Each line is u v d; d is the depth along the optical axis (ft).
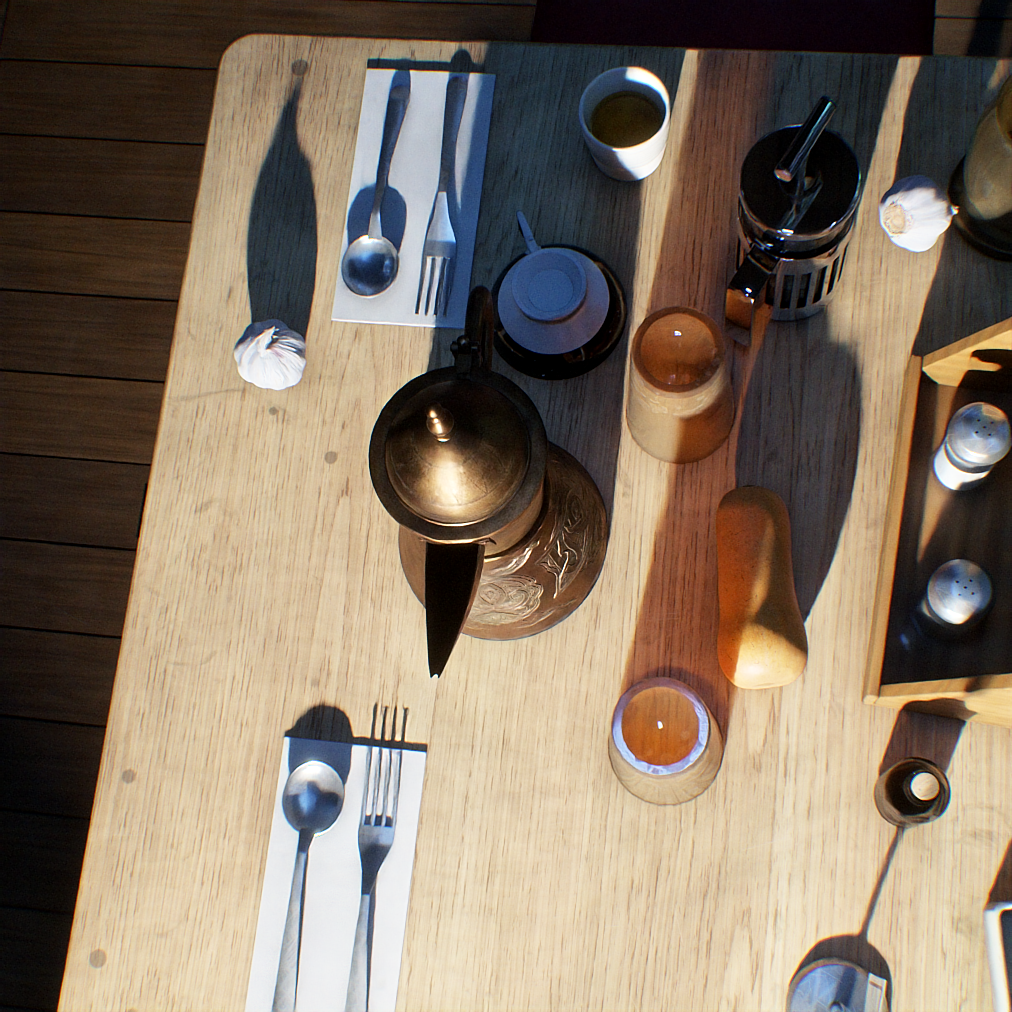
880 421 3.462
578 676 3.413
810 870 3.252
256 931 3.364
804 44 4.743
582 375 3.579
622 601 3.440
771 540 3.281
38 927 5.924
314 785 3.418
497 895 3.323
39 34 6.876
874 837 3.252
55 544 6.289
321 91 3.843
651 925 3.267
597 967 3.261
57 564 6.267
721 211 3.631
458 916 3.323
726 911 3.254
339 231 3.746
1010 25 6.294
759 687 3.287
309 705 3.475
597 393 3.563
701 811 3.310
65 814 6.017
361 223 3.736
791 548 3.420
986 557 3.335
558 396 3.574
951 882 3.211
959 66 3.641
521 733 3.399
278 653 3.513
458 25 6.620
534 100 3.762
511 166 3.728
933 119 3.617
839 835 3.262
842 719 3.318
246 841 3.420
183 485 3.641
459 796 3.383
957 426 3.123
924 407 3.430
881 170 3.604
